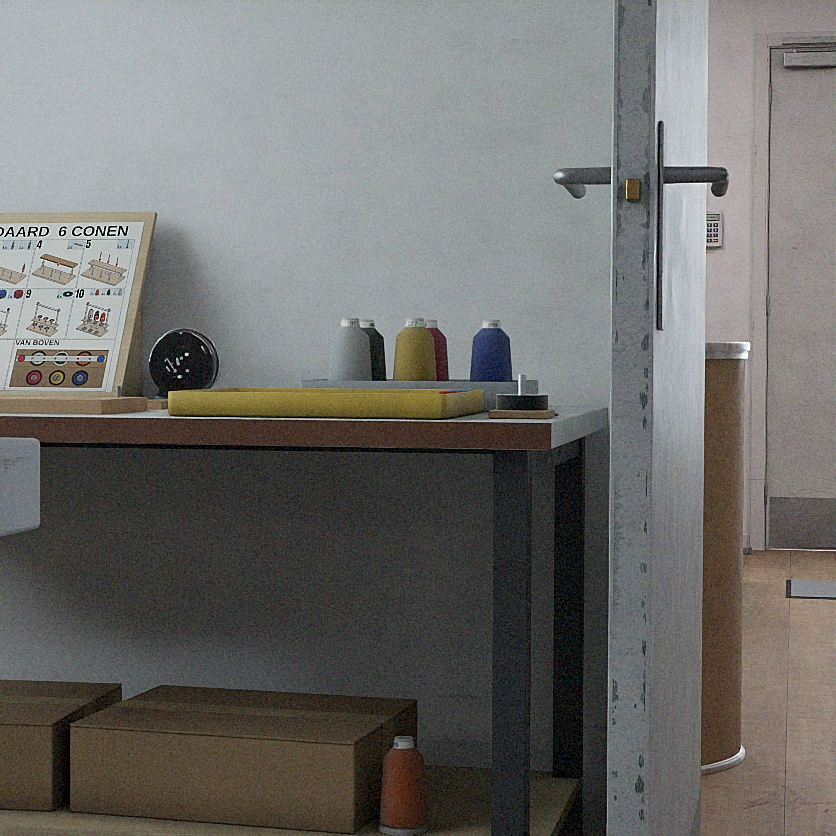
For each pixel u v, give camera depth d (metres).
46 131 2.877
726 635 3.853
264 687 2.833
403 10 2.756
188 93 2.828
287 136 2.798
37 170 2.882
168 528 2.857
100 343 2.720
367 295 2.781
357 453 2.792
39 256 2.811
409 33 2.755
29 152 2.884
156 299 2.849
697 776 2.605
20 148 2.887
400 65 2.760
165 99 2.836
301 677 2.821
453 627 2.770
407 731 2.564
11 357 2.737
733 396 3.854
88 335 2.730
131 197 2.852
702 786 3.702
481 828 2.367
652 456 1.709
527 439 2.060
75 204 2.871
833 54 8.043
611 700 1.722
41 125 2.878
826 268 8.121
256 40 2.804
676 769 2.124
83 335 2.732
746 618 6.071
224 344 2.829
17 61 2.883
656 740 1.802
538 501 2.738
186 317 2.840
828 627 5.879
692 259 2.328
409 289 2.768
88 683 2.729
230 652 2.843
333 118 2.783
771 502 8.200
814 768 3.869
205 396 2.163
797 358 8.159
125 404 2.305
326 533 2.806
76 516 2.887
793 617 6.100
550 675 2.743
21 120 2.885
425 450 2.684
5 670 2.920
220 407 2.160
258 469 2.824
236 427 2.129
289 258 2.804
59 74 2.870
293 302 2.805
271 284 2.811
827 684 4.859
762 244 8.157
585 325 2.715
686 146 2.175
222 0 2.812
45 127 2.877
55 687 2.695
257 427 2.124
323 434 2.108
